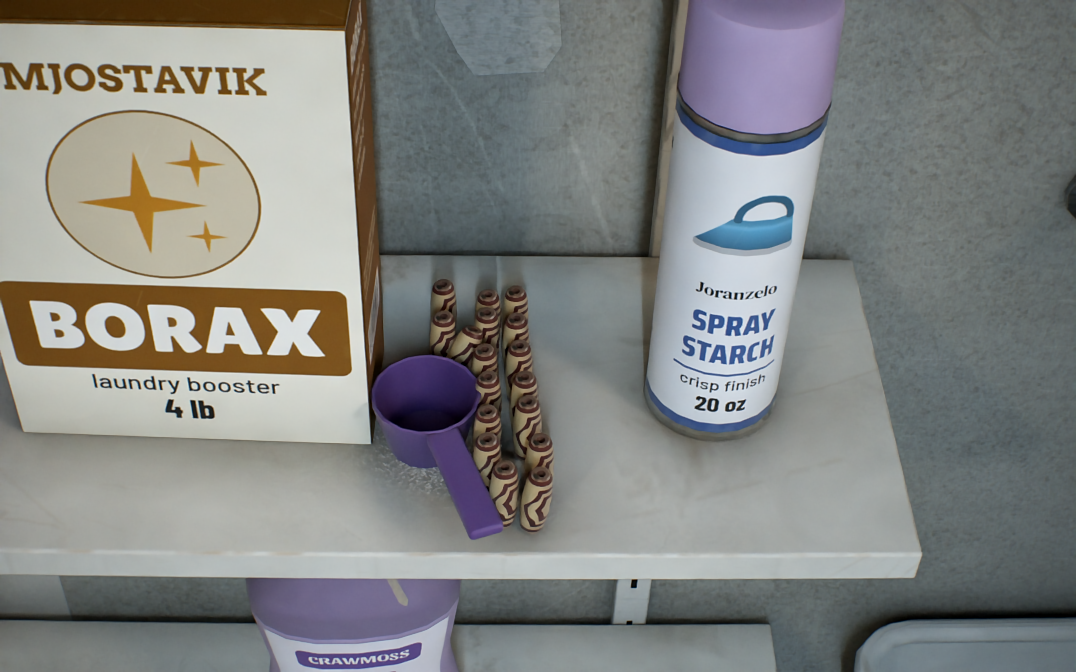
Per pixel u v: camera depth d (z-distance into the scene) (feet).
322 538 2.342
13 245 2.203
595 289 2.757
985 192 2.796
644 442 2.500
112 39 1.962
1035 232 2.863
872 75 2.617
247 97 2.022
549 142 2.704
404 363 2.469
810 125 2.106
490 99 2.639
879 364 3.095
